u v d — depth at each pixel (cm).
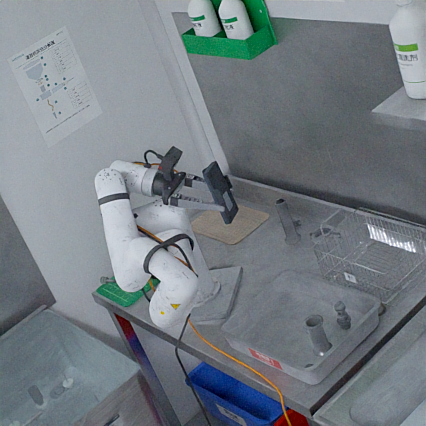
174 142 286.0
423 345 205.9
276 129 255.9
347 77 218.9
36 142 254.6
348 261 219.8
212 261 261.5
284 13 223.4
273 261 250.8
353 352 207.4
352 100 222.6
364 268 232.9
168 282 204.0
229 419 289.1
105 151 270.2
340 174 244.7
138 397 225.2
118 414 221.7
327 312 222.9
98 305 280.0
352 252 240.9
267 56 239.0
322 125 238.1
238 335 226.2
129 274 208.6
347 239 247.6
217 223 278.1
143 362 280.7
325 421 191.4
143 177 229.5
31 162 254.9
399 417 205.9
